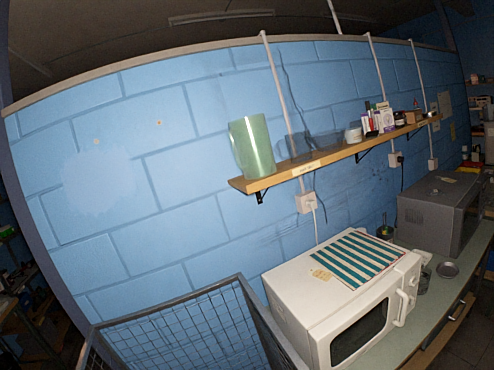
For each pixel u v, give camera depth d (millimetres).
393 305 524
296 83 820
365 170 999
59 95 554
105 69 585
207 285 780
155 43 2238
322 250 760
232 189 785
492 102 1944
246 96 761
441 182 890
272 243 868
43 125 548
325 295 553
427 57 1151
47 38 1273
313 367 539
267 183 597
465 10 1597
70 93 567
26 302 1550
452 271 646
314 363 485
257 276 866
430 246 808
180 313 773
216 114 735
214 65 710
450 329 775
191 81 694
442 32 2338
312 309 521
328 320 470
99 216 644
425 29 2595
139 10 1524
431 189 869
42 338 1267
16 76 1476
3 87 488
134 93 638
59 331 1656
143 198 688
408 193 923
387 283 508
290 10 2240
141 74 637
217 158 755
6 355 919
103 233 655
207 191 757
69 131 583
